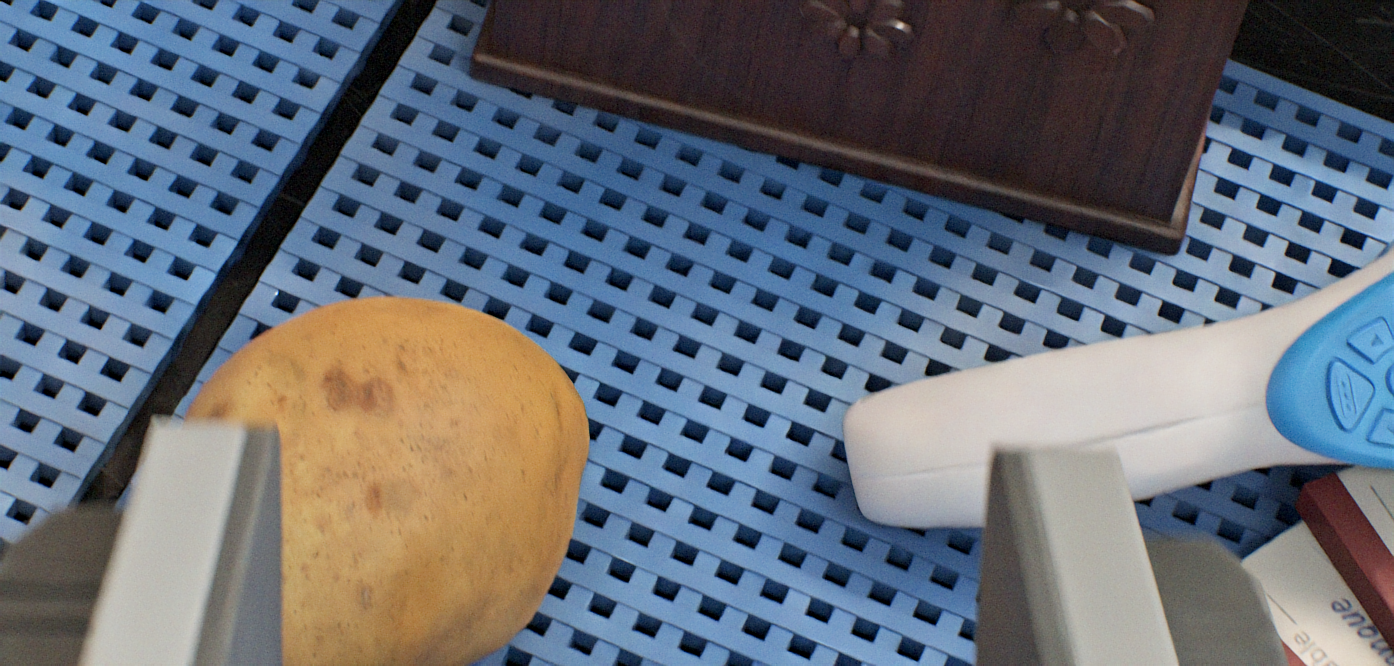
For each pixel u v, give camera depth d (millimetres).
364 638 723
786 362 830
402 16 886
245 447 215
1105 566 204
